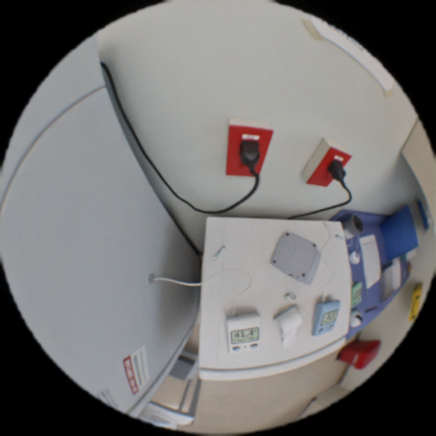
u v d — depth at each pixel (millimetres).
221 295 295
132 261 213
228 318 245
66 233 79
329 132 178
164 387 503
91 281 107
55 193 63
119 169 168
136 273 222
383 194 283
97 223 131
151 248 295
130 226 212
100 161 124
